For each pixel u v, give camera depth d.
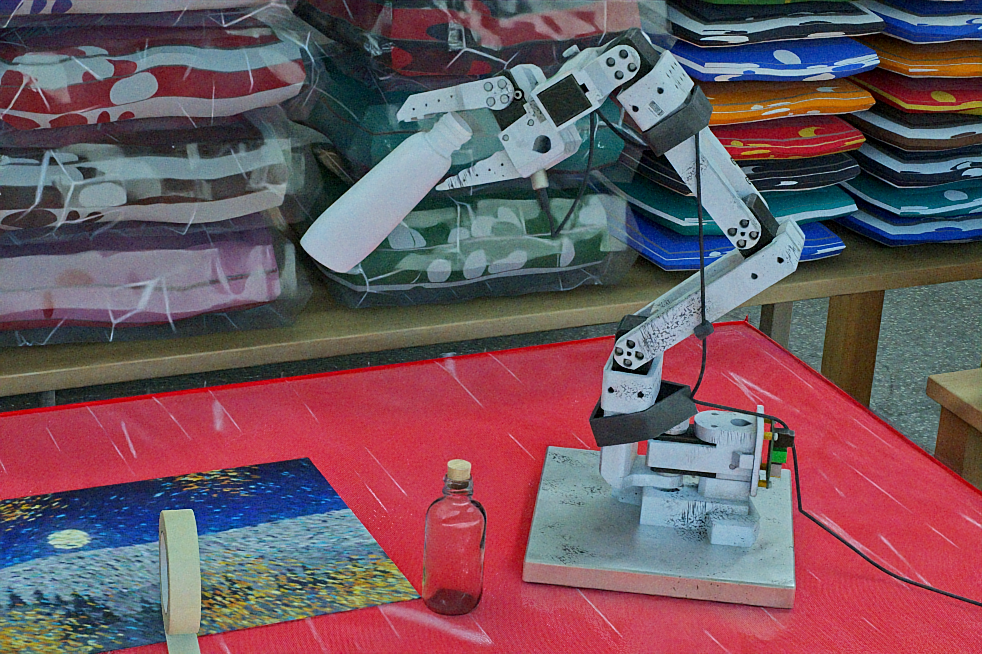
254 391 1.705
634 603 1.425
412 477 1.579
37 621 1.356
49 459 1.573
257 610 1.385
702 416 1.483
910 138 1.966
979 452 1.724
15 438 1.602
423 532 1.501
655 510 1.485
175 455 1.591
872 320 2.360
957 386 1.718
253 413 1.666
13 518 1.481
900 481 1.619
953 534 1.544
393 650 1.353
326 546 1.469
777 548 1.468
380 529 1.501
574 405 1.714
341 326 1.787
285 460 1.588
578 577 1.434
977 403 1.689
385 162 1.438
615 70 1.375
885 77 2.014
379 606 1.403
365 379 1.739
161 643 1.345
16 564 1.422
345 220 1.447
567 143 1.408
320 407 1.683
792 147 1.908
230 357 1.732
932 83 1.996
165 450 1.597
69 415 1.645
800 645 1.387
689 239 1.949
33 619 1.358
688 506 1.481
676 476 1.488
